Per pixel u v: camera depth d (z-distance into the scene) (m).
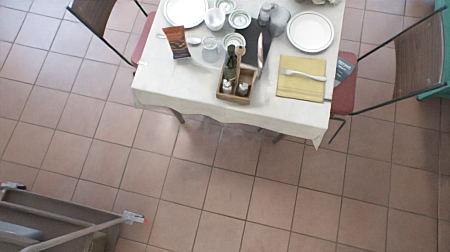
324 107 0.937
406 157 1.624
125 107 1.758
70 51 1.878
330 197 1.578
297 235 1.529
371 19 1.871
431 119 1.680
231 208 1.578
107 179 1.642
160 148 1.682
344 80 1.271
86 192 1.625
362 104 1.718
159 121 1.727
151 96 1.023
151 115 1.739
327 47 0.996
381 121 1.686
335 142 1.660
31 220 1.120
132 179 1.638
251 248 1.519
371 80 1.757
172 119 1.728
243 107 0.946
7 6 1.984
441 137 1.648
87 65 1.844
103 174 1.651
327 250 1.505
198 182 1.623
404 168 1.607
